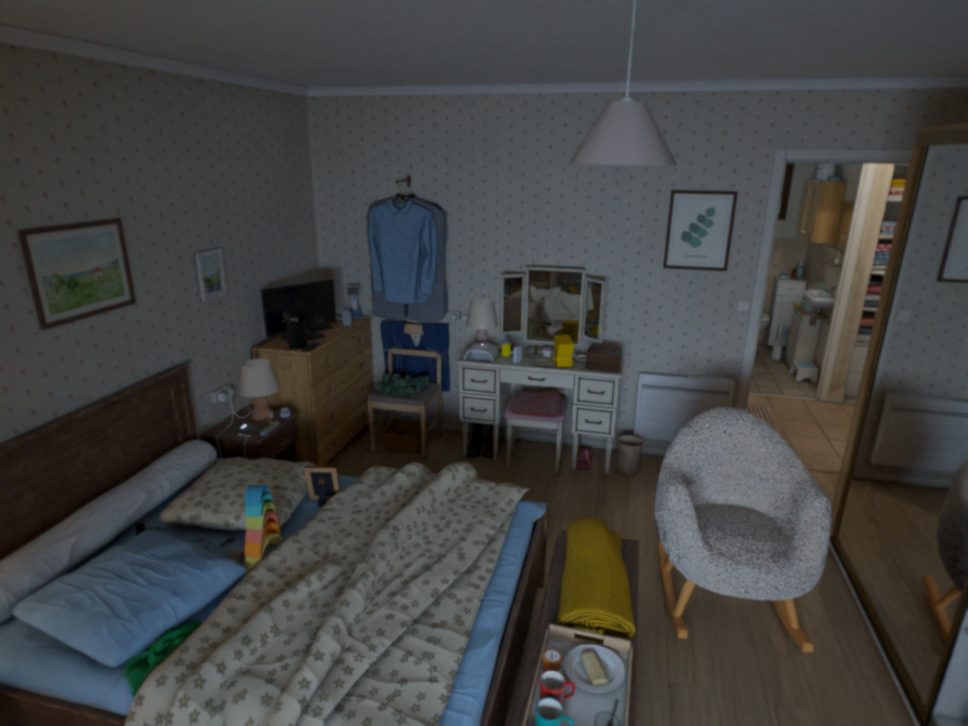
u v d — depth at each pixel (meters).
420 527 2.603
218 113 3.428
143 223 2.975
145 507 2.749
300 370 3.881
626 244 4.086
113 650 1.936
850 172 5.603
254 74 3.579
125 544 2.402
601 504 3.859
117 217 2.823
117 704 1.895
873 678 2.589
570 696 1.905
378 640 2.013
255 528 2.398
